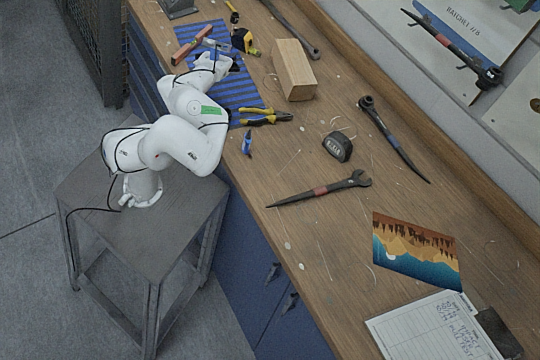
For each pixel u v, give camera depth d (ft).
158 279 4.982
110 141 4.492
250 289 6.201
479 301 4.686
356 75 6.290
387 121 5.868
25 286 7.375
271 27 6.761
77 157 8.696
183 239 5.236
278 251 4.849
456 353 4.408
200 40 6.449
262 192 5.198
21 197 8.201
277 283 5.429
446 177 5.455
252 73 6.216
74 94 9.552
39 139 8.891
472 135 5.225
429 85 5.499
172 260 5.099
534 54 4.449
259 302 6.054
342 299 4.608
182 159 3.956
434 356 4.379
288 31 6.728
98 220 5.318
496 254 4.976
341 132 5.459
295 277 4.696
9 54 10.119
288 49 6.114
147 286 5.088
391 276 4.765
